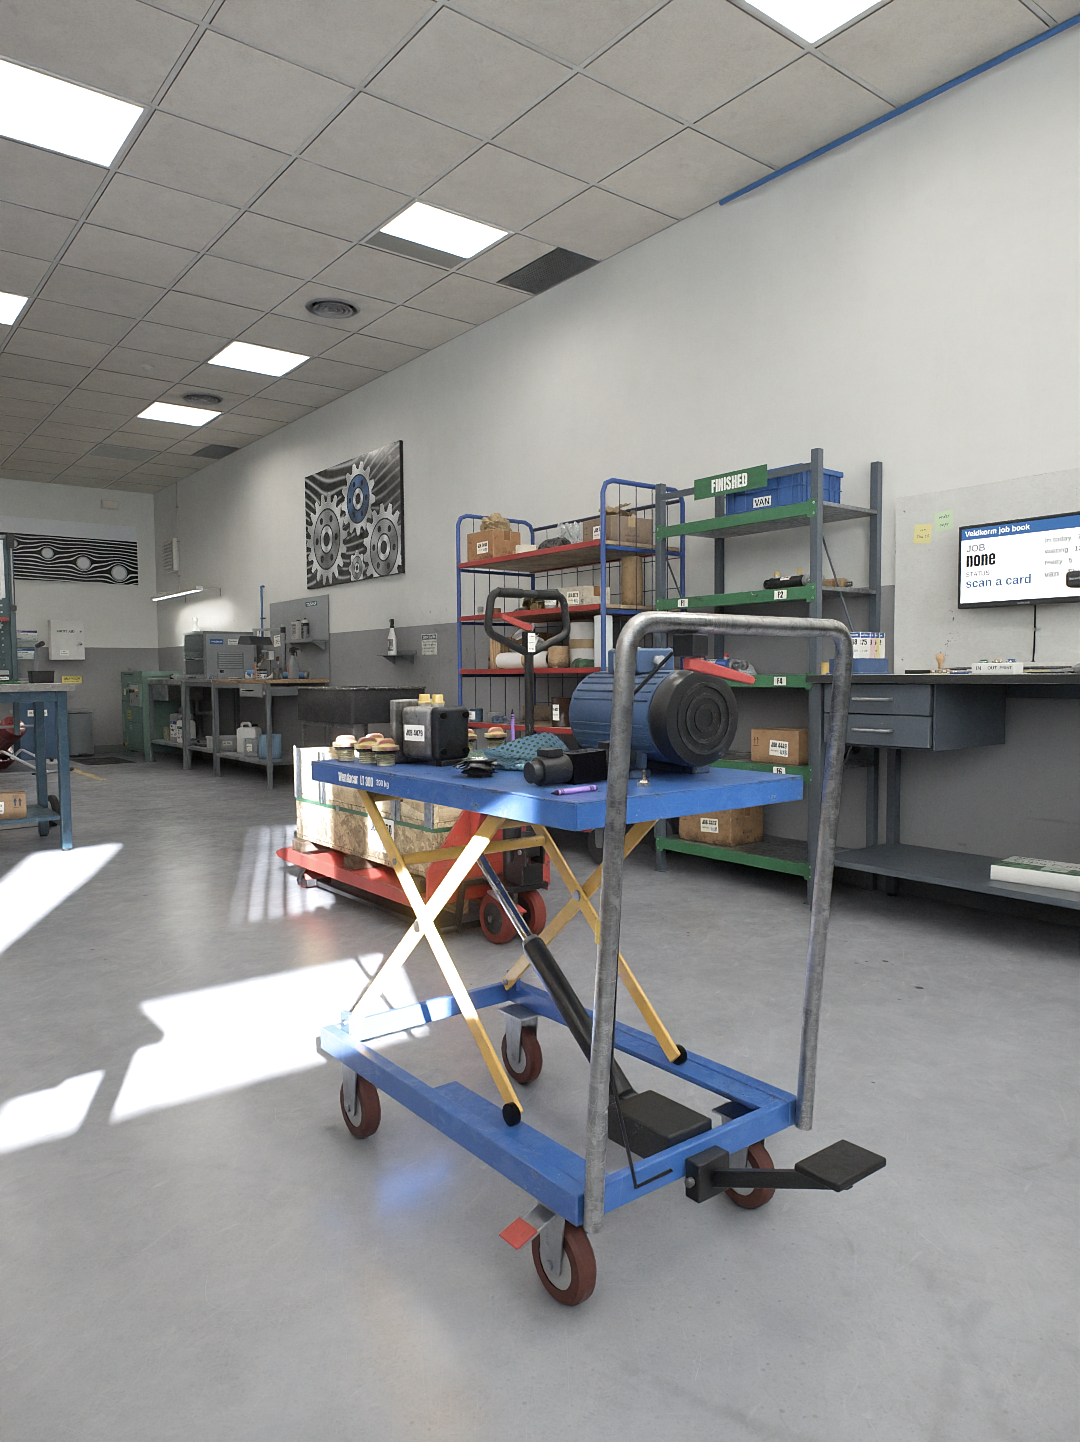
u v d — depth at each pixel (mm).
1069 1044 2380
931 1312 1391
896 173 3882
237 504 9697
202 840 5431
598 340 5332
